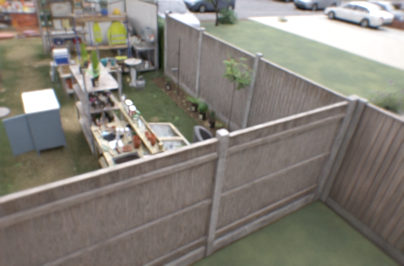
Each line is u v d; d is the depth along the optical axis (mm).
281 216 4400
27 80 7851
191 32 7192
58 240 2377
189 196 3022
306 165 4115
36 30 12266
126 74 8829
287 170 3798
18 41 10755
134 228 2788
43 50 10115
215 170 3003
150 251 3121
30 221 2149
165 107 7175
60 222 2299
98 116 4941
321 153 4183
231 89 6245
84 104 4904
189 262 3594
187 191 2966
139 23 9743
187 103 7497
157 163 2552
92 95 4893
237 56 5829
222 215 3555
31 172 4784
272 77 5105
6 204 1986
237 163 3198
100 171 2267
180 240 3324
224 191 3329
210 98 7070
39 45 10537
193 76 7583
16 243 2179
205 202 3157
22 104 6701
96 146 4698
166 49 8666
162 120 6588
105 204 2460
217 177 3027
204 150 2802
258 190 3733
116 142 4092
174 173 2731
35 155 5156
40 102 5008
